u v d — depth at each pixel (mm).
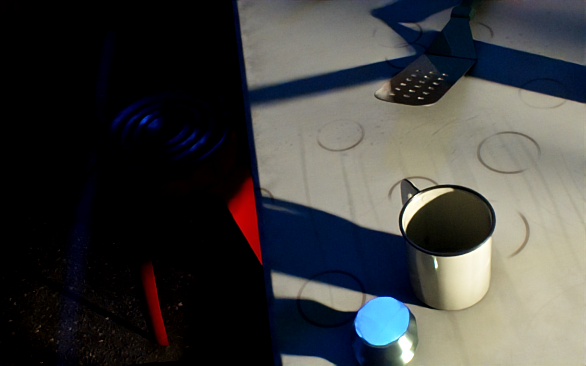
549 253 749
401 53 1027
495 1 1078
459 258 663
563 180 814
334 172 883
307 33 1100
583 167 823
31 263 1904
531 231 772
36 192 2098
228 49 2447
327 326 731
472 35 1029
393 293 746
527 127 882
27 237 1974
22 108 2404
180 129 1465
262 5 1177
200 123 1469
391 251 784
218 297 1726
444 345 695
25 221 2020
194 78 2362
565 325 689
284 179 889
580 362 660
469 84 956
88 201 2035
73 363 1662
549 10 1040
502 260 752
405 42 1044
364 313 684
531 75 948
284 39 1099
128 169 1402
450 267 672
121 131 1489
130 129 1493
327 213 838
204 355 1619
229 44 2467
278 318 748
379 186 854
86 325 1732
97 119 2294
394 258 777
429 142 892
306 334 729
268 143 940
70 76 2325
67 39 2664
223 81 2325
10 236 1988
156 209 1968
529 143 863
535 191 810
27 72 2553
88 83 2443
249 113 991
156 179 1381
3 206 2079
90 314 1753
